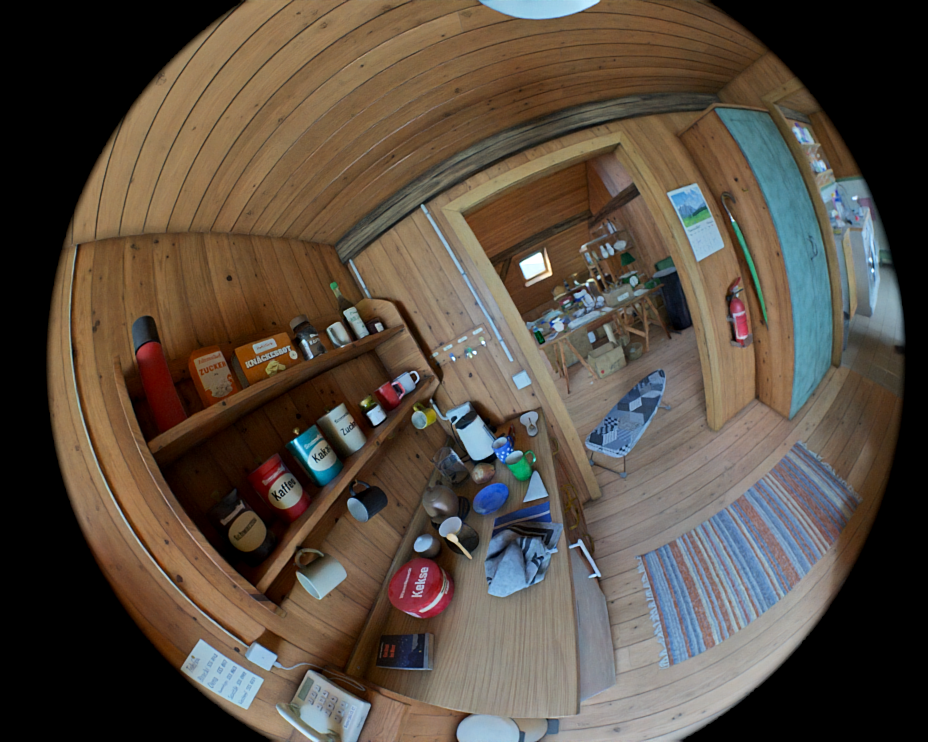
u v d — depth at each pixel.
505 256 4.713
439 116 0.631
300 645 0.194
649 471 1.355
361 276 1.247
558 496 0.685
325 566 0.333
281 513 0.340
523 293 6.430
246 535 0.228
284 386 0.511
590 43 0.287
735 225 0.709
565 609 0.329
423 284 1.217
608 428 1.727
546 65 0.440
